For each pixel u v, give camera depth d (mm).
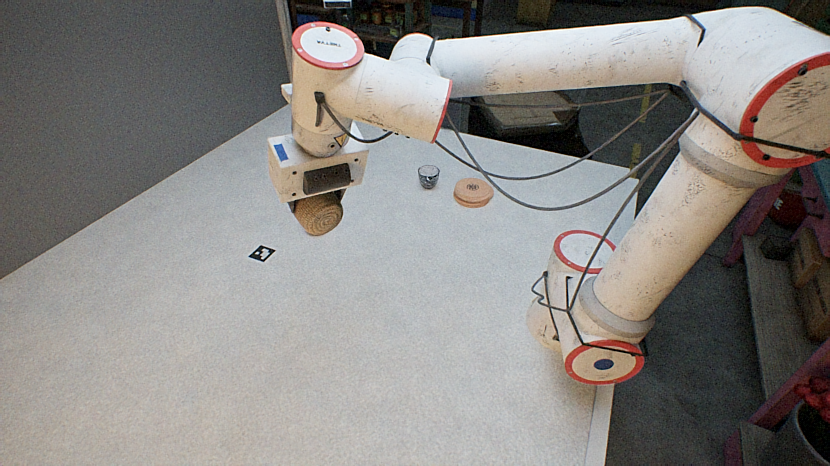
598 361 682
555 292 783
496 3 6667
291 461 717
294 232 1162
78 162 1111
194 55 1330
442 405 794
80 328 918
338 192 737
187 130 1379
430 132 524
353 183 695
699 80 502
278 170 599
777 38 426
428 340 902
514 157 1471
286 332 914
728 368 1836
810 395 1156
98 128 1133
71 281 1020
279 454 726
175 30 1252
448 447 736
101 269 1051
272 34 1599
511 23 5827
